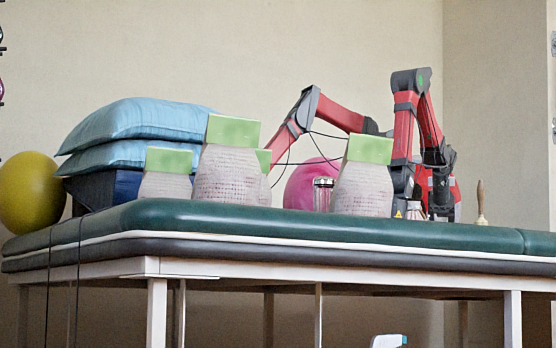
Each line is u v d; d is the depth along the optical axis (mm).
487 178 4070
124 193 2713
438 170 2884
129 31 3637
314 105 2865
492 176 4041
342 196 2276
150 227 1824
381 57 4242
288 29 4004
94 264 2152
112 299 3506
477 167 4136
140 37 3658
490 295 3114
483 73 4142
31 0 3454
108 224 1943
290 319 3883
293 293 3581
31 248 2632
